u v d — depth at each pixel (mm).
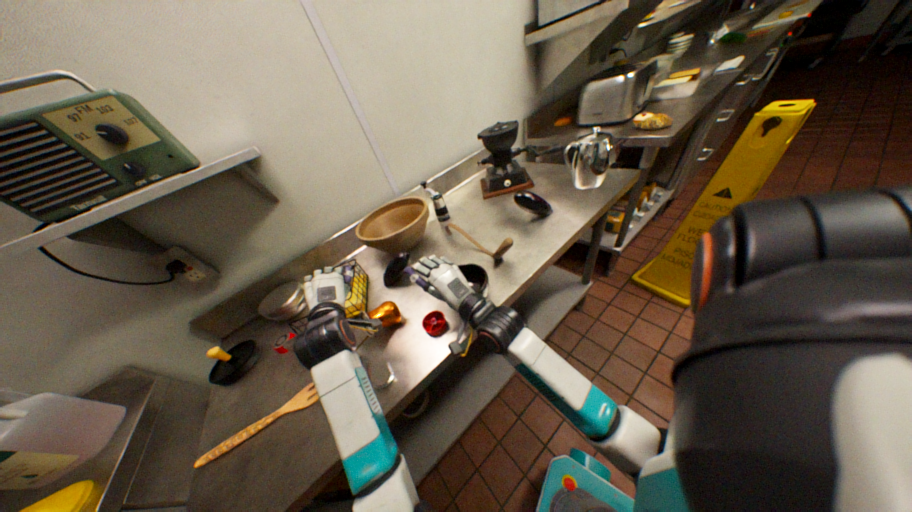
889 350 62
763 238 110
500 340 365
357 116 747
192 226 620
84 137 395
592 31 904
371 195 891
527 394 1131
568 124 1238
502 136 777
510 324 383
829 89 2357
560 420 1019
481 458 1002
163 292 640
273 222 730
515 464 958
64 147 386
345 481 955
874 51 2672
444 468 1014
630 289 1380
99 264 549
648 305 1278
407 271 446
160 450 589
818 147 1793
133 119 417
